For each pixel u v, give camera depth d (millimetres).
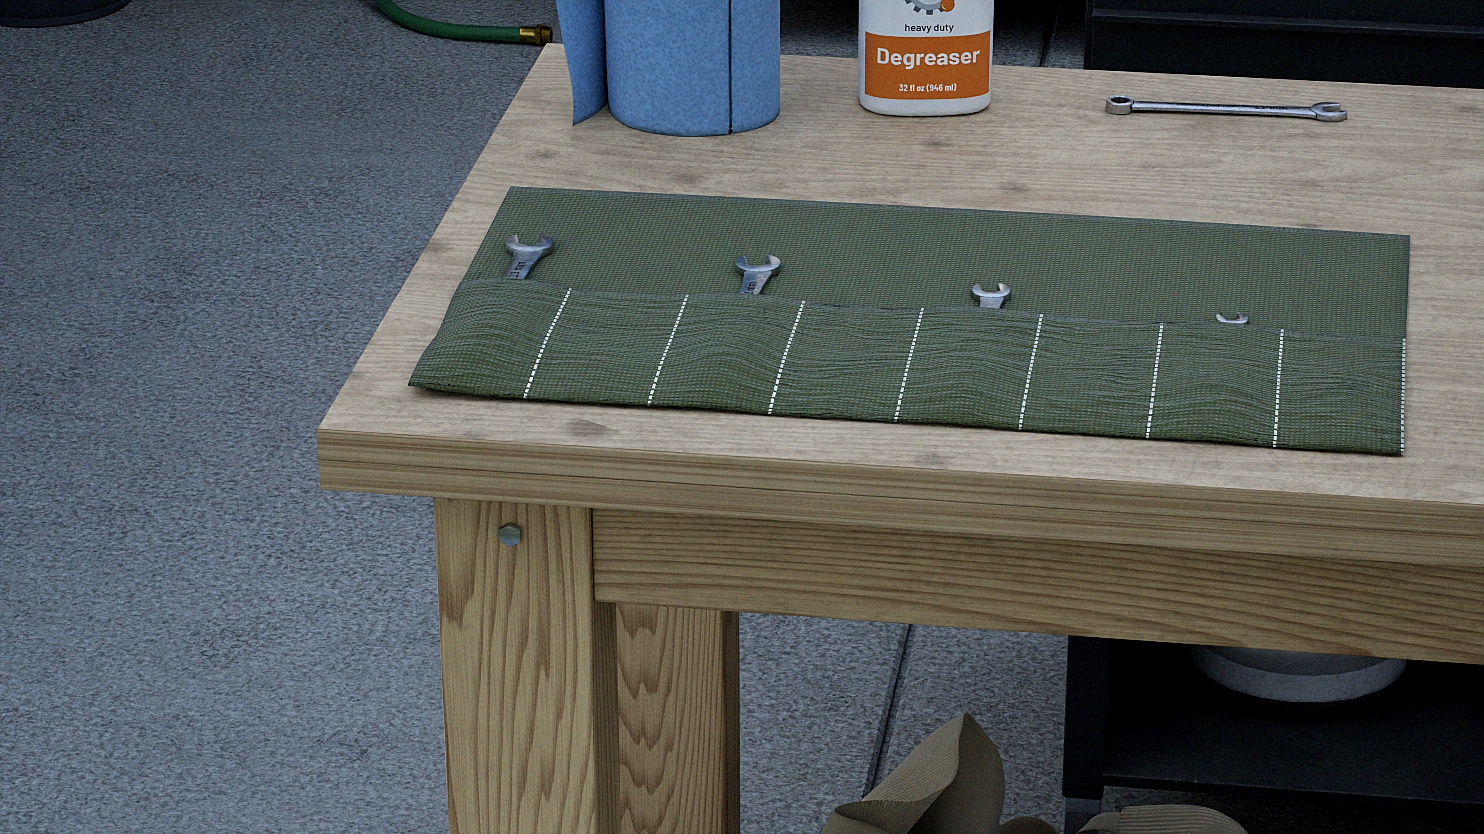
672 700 2602
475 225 2217
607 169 2298
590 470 1946
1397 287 2121
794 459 1925
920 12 2344
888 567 2007
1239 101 2402
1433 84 2753
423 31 5063
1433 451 1930
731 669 2624
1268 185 2269
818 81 2440
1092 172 2290
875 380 1999
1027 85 2431
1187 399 1967
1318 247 2175
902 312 2084
